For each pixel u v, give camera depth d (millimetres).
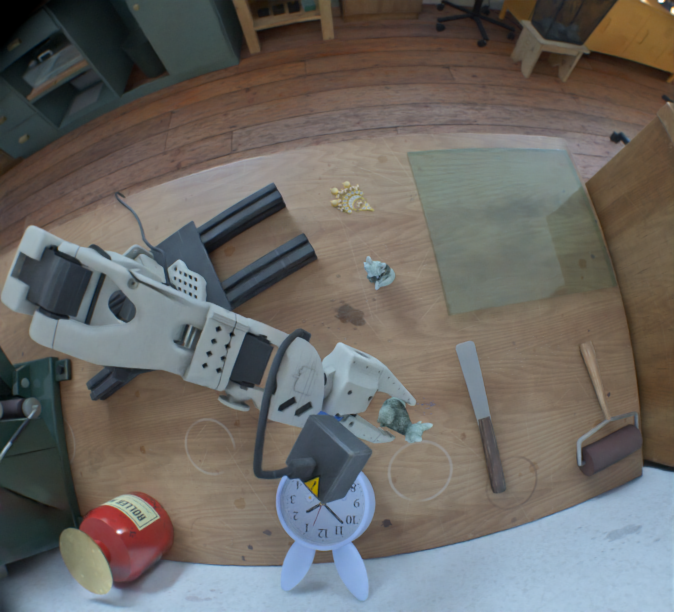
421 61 1412
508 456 380
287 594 294
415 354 397
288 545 362
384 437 299
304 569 296
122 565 259
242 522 366
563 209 427
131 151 1334
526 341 400
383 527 367
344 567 291
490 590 253
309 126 1336
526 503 370
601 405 367
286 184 427
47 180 1328
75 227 422
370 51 1422
